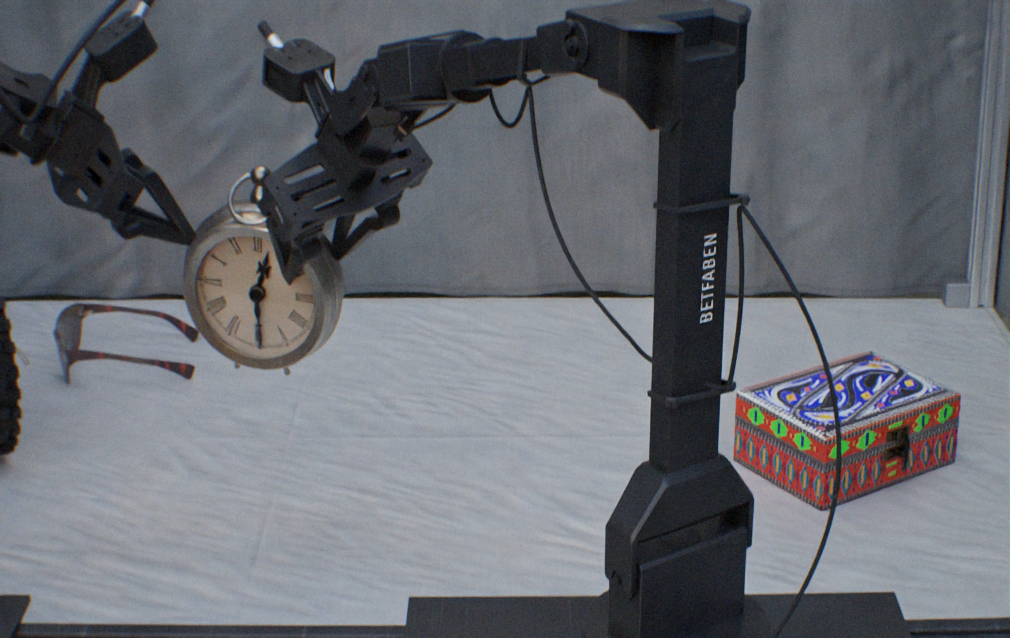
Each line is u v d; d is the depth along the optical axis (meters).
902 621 1.329
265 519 1.558
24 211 2.017
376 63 1.280
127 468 1.642
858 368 1.716
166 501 1.584
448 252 2.054
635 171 2.031
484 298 2.065
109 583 1.447
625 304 2.057
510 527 1.557
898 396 1.657
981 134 2.007
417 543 1.526
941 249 2.103
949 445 1.680
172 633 1.300
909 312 2.055
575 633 1.305
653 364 1.081
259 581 1.459
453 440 1.715
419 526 1.554
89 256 2.031
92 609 1.408
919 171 2.060
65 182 1.345
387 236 2.055
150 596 1.431
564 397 1.813
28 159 1.997
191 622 1.396
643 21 0.993
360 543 1.523
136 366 1.863
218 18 1.942
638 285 2.081
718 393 1.085
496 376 1.858
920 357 1.932
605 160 2.036
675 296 1.050
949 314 2.053
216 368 1.863
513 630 1.307
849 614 1.337
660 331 1.068
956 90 2.033
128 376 1.839
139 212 1.395
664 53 1.003
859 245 2.072
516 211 2.037
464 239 2.046
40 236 2.031
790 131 2.040
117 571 1.466
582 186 2.047
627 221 2.055
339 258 1.467
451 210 2.034
